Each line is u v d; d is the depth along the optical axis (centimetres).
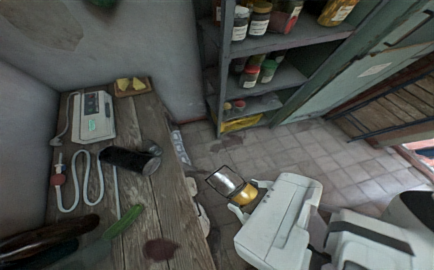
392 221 19.3
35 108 64.6
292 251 16.1
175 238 47.2
